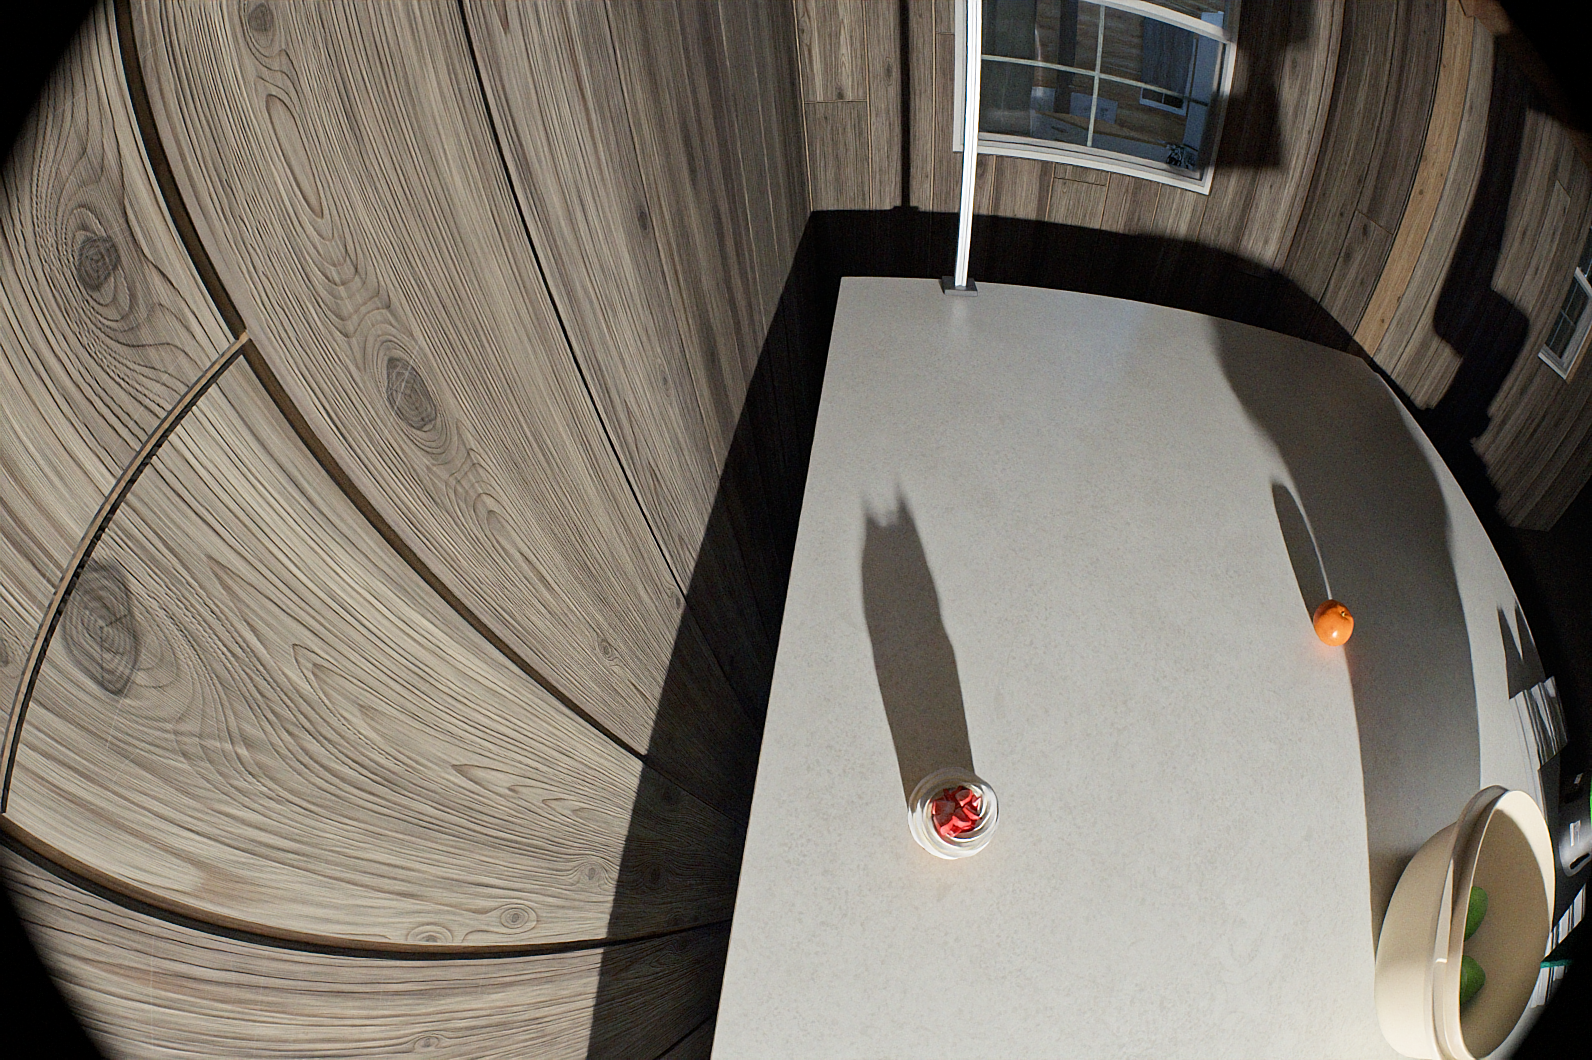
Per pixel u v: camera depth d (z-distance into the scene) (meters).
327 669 0.148
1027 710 0.388
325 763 0.139
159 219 0.052
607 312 0.372
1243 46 0.711
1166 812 0.313
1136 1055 0.192
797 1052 0.237
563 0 0.215
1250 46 0.699
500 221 0.232
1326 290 1.013
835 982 0.271
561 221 0.291
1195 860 0.282
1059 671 0.406
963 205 0.717
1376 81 0.465
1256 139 0.922
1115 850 0.304
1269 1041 0.156
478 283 0.226
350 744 0.155
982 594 0.463
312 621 0.143
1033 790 0.346
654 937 0.457
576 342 0.335
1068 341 0.726
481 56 0.173
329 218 0.125
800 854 0.335
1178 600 0.432
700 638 0.639
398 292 0.173
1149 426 0.592
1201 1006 0.202
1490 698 0.242
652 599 0.491
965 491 0.544
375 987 0.123
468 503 0.240
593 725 0.381
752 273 0.814
